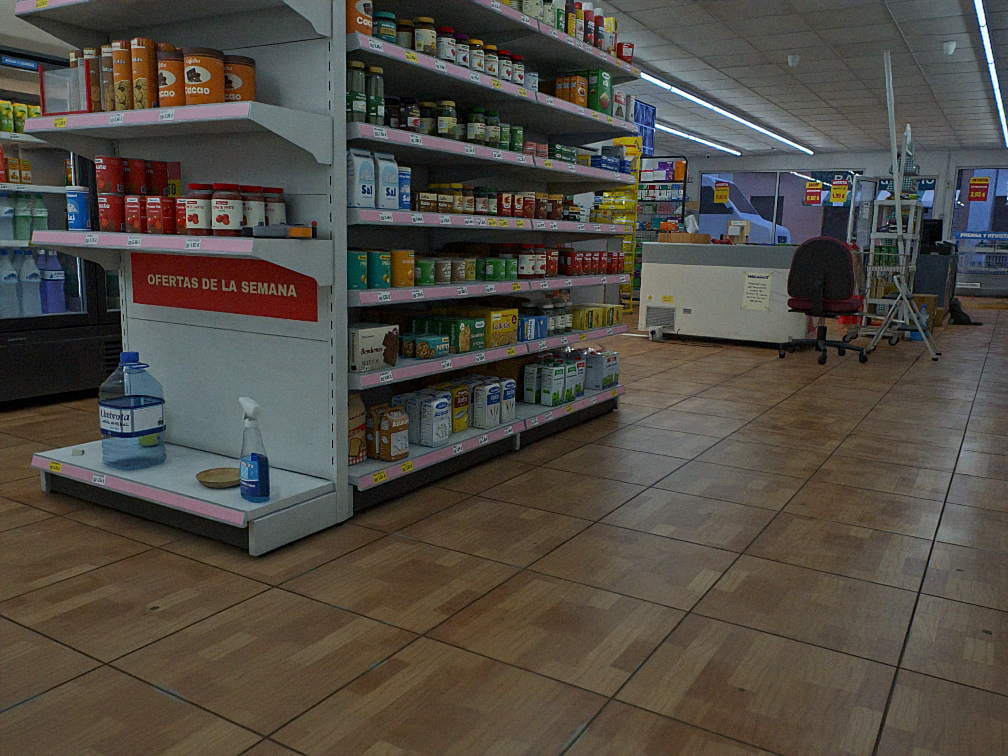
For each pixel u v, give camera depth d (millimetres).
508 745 1444
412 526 2502
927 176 15391
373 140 2381
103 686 1595
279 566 2179
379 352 2552
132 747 1412
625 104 3880
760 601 2050
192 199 2232
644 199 10569
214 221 2202
